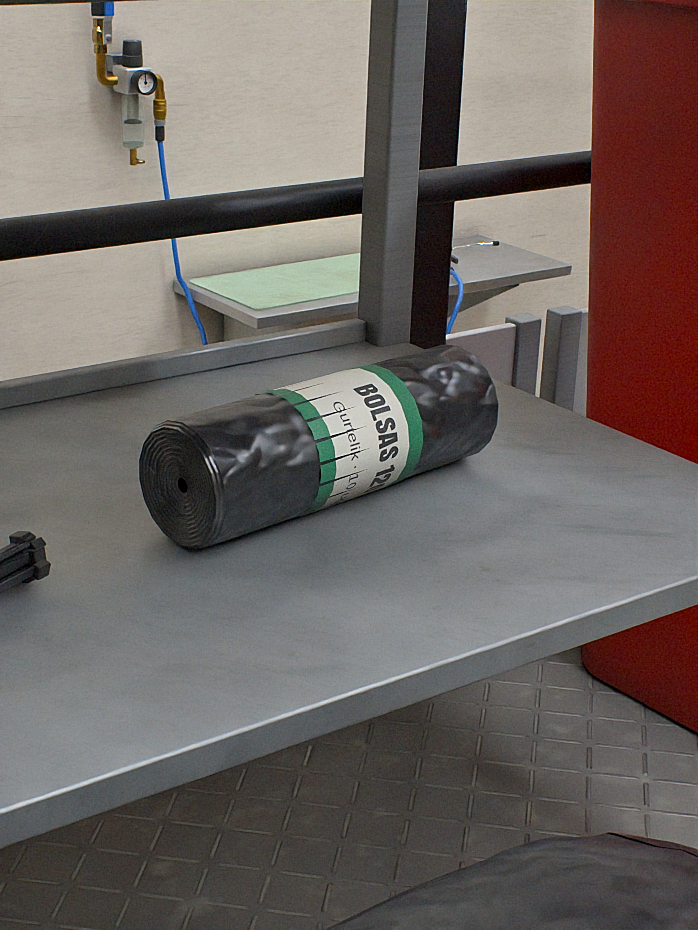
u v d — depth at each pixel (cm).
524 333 167.2
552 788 120.7
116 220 108.9
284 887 108.4
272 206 115.9
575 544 88.5
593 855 65.2
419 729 127.8
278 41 319.5
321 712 71.9
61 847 111.7
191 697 71.7
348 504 92.5
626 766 123.9
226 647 76.1
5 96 289.3
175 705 71.0
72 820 65.4
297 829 114.6
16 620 77.9
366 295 120.3
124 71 294.0
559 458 100.4
